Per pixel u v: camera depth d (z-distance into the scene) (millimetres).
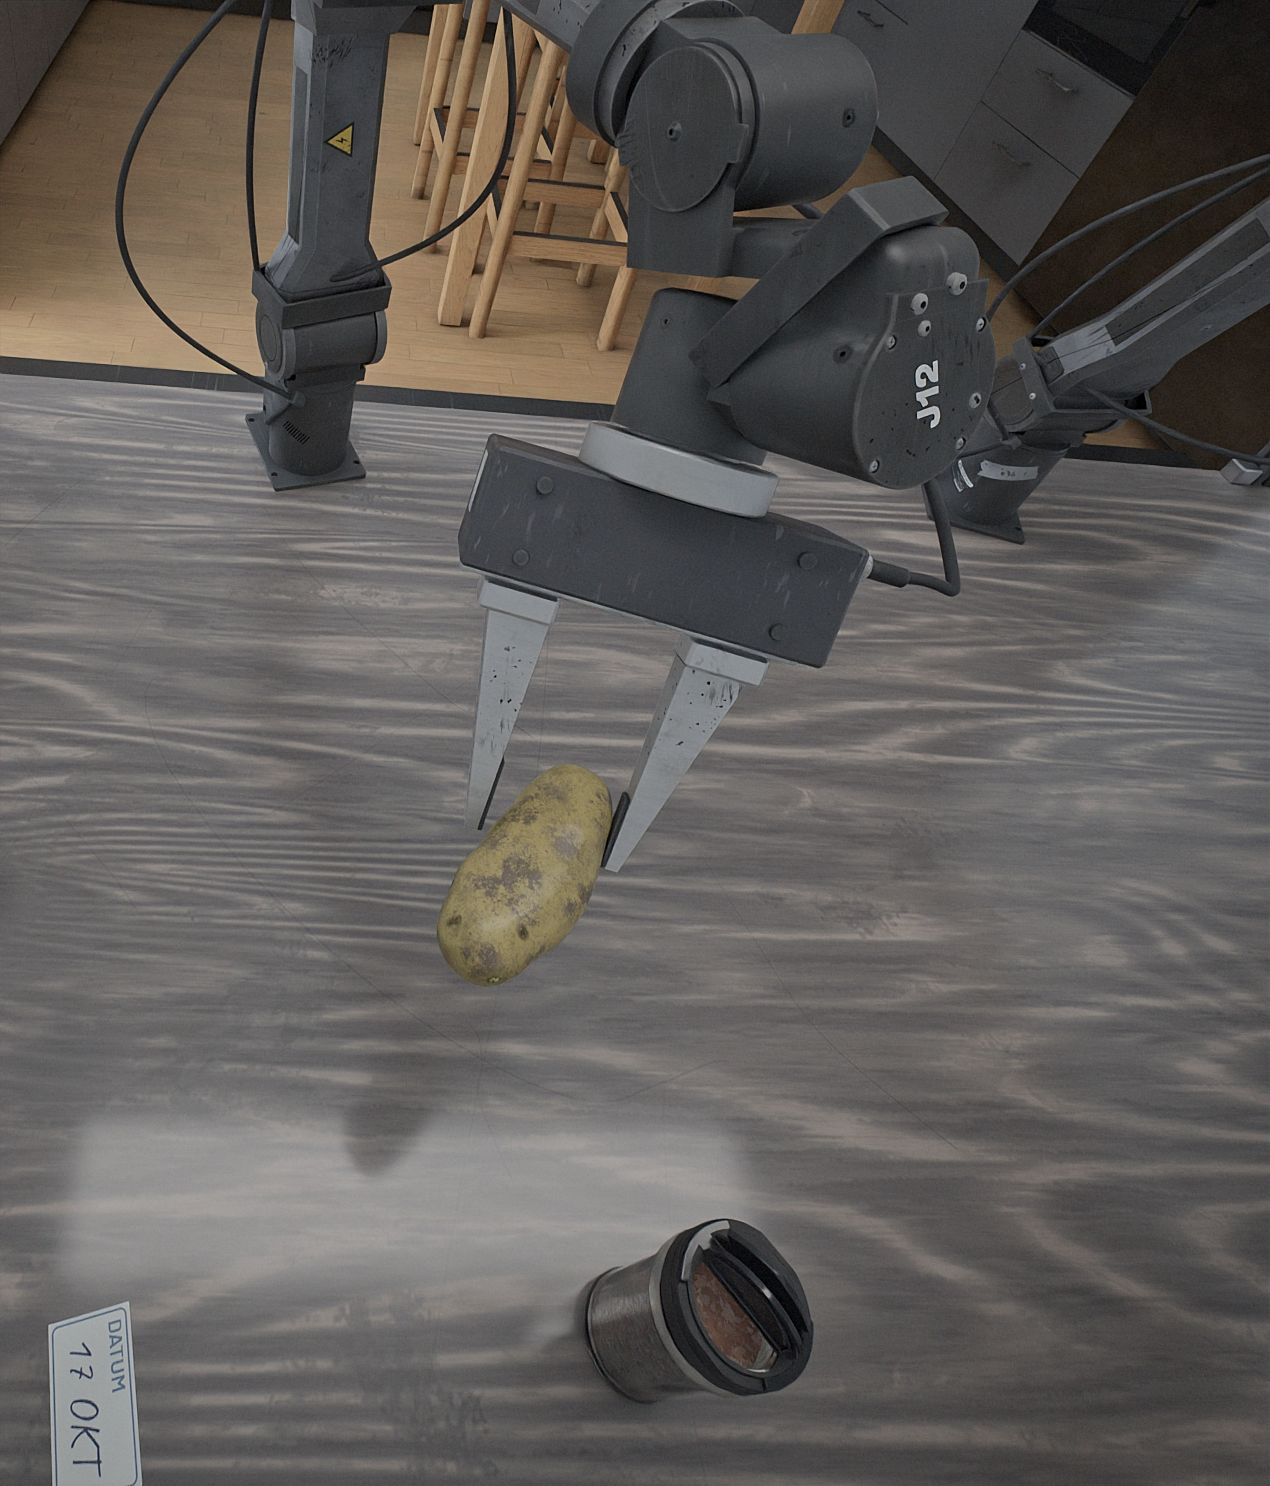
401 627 661
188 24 3855
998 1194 453
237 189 2860
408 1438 371
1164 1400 405
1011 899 563
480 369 2316
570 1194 434
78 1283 393
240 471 758
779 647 339
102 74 3387
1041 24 2809
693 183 301
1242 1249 448
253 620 652
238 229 2685
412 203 2917
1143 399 719
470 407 857
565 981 501
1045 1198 454
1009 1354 410
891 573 349
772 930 534
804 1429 385
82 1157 424
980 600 744
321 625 655
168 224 2663
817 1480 375
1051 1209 451
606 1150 448
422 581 694
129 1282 395
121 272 2458
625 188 3164
